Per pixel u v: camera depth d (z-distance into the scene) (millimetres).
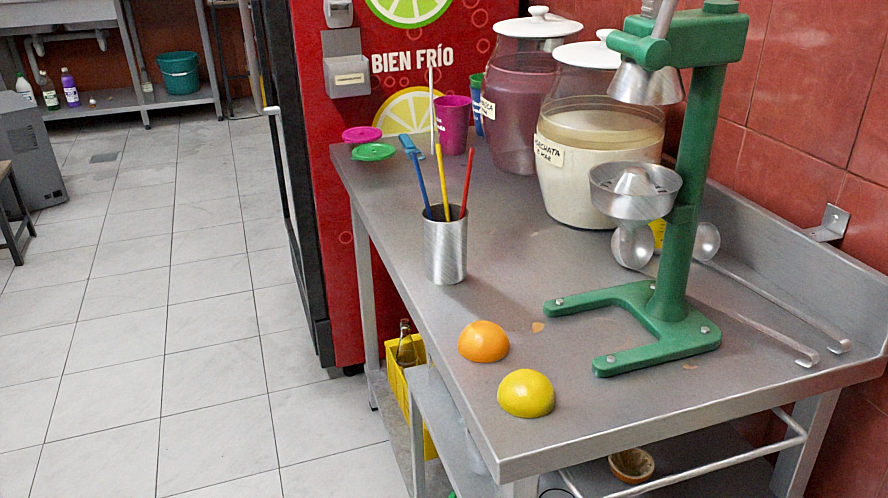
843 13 888
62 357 2283
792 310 938
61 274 2784
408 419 1718
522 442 751
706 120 788
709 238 1111
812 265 951
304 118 1687
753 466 1098
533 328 943
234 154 4001
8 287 2702
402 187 1395
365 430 1941
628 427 770
